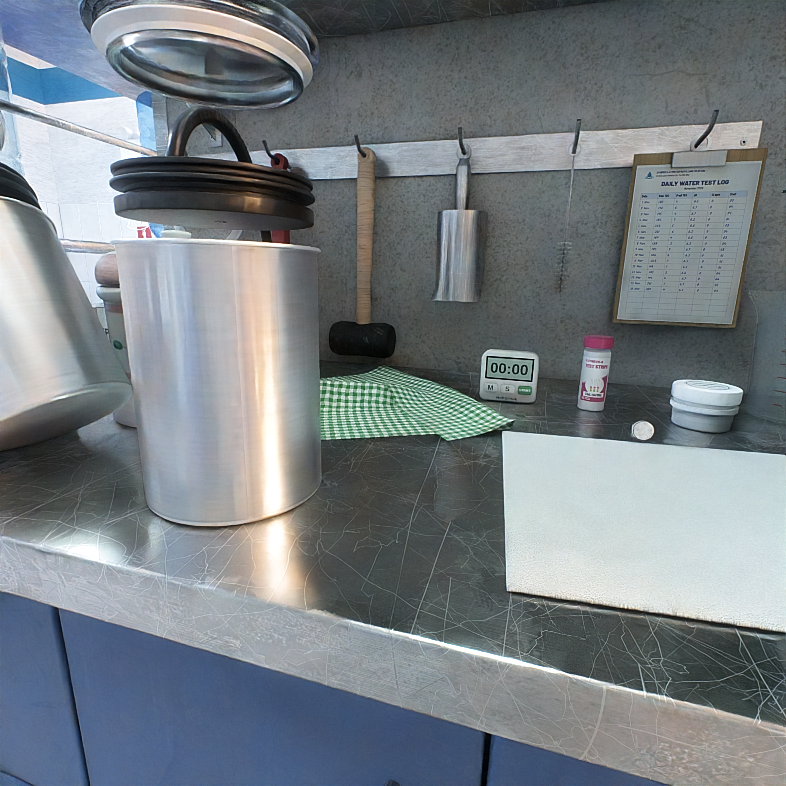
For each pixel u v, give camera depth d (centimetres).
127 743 31.2
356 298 80.5
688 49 59.8
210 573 24.1
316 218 79.3
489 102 67.7
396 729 24.1
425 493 33.6
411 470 37.5
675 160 59.2
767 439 47.0
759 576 24.5
